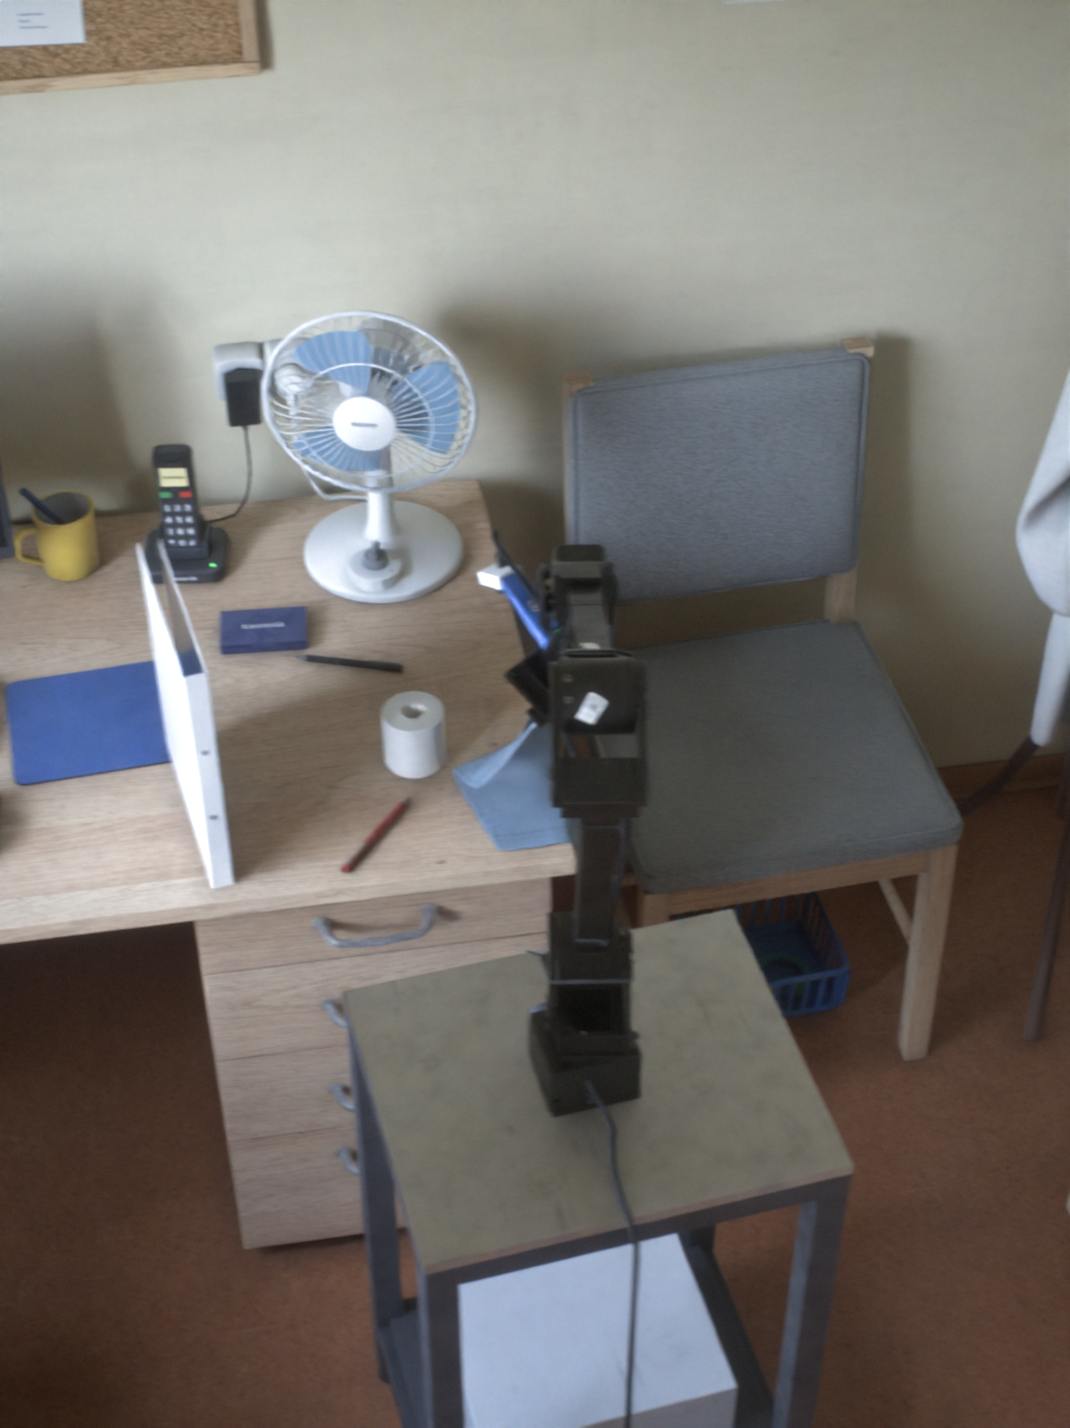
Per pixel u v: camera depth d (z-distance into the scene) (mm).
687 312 3040
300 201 2837
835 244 3006
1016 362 3184
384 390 2782
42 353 2922
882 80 2856
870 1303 3003
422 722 2636
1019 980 3424
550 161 2856
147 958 3470
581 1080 2289
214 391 3002
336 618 2898
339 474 3124
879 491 3299
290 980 2691
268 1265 3054
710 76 2814
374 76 2742
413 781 2671
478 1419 2600
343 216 2861
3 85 2657
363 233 2881
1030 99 2908
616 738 3118
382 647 2854
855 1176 3156
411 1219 2222
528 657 2476
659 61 2789
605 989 2309
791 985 3311
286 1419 2881
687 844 2967
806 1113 2316
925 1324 2978
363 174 2826
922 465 3280
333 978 2701
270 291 2916
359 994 2440
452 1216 2224
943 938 3148
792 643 3268
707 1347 2668
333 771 2685
